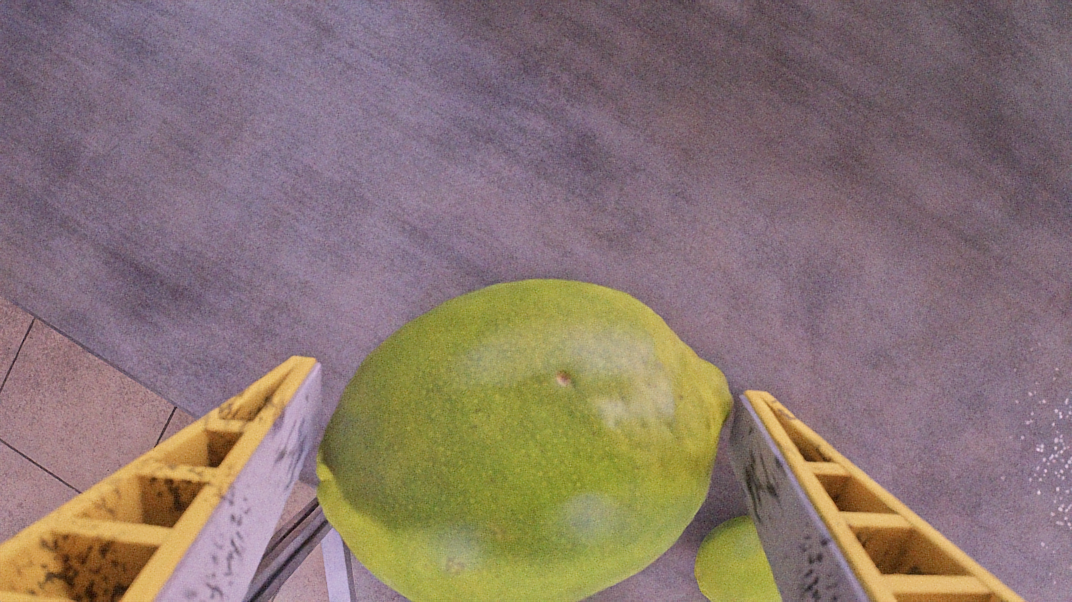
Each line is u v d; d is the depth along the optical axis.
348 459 0.108
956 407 0.441
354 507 0.106
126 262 0.440
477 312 0.113
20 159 0.439
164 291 0.441
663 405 0.106
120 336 0.441
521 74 0.437
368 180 0.439
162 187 0.439
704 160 0.438
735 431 0.124
